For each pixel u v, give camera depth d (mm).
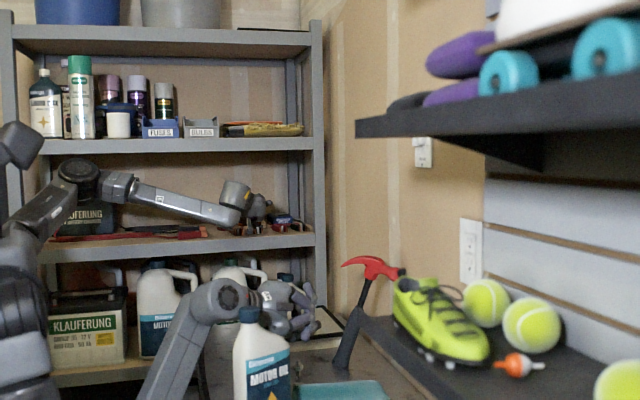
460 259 955
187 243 1619
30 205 1323
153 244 1595
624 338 588
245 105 2050
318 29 1665
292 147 1674
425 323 656
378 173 1335
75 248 1547
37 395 770
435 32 1022
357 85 1460
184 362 983
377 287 1375
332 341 1393
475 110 469
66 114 1785
